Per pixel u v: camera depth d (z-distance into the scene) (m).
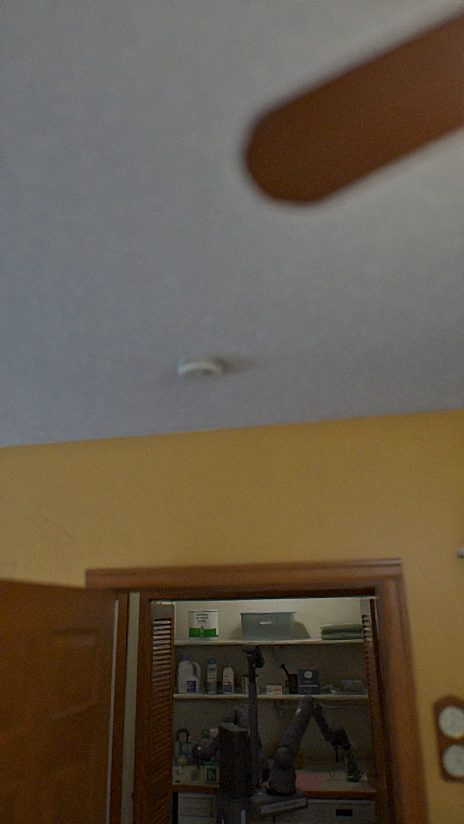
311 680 3.532
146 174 0.830
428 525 1.720
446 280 1.112
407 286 1.133
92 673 1.623
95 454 2.062
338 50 0.640
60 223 0.931
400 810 1.480
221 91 0.694
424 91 0.464
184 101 0.707
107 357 1.428
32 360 1.435
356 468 1.837
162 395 1.683
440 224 0.947
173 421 1.911
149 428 1.979
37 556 1.956
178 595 3.367
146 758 2.796
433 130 0.494
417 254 1.029
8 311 1.200
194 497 1.918
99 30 0.611
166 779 2.981
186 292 1.145
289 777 2.637
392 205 0.902
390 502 1.772
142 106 0.713
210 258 1.035
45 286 1.111
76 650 1.515
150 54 0.642
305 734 3.718
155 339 1.339
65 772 1.381
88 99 0.700
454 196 0.880
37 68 0.654
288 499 1.846
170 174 0.831
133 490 1.975
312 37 0.625
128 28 0.610
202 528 1.870
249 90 0.693
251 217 0.928
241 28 0.613
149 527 1.910
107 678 1.716
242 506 1.870
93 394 1.666
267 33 0.620
